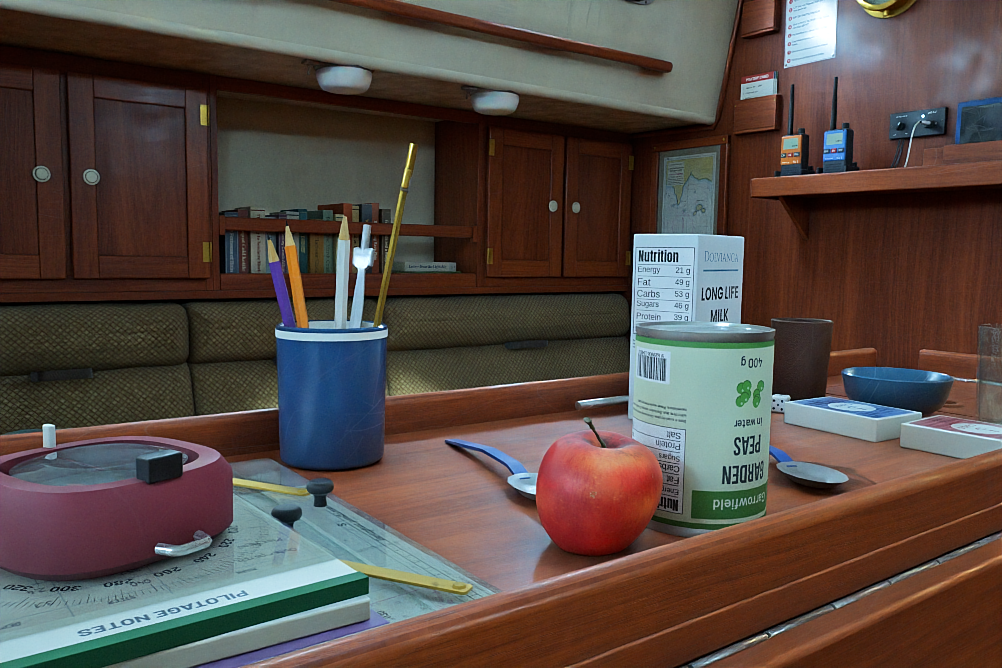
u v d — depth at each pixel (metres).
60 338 1.685
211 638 0.253
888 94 1.985
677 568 0.327
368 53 1.717
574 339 2.577
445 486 0.520
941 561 0.453
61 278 1.707
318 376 0.539
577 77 2.052
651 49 2.168
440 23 1.744
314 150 2.297
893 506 0.426
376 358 0.558
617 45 2.098
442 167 2.466
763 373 0.432
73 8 1.388
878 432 0.666
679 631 0.330
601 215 2.600
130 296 1.800
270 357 1.983
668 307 0.708
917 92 1.930
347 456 0.550
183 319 1.846
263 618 0.263
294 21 1.610
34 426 1.648
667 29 2.181
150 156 1.792
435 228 2.260
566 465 0.392
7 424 1.623
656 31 2.161
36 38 1.573
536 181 2.433
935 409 0.742
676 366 0.428
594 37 2.048
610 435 0.424
